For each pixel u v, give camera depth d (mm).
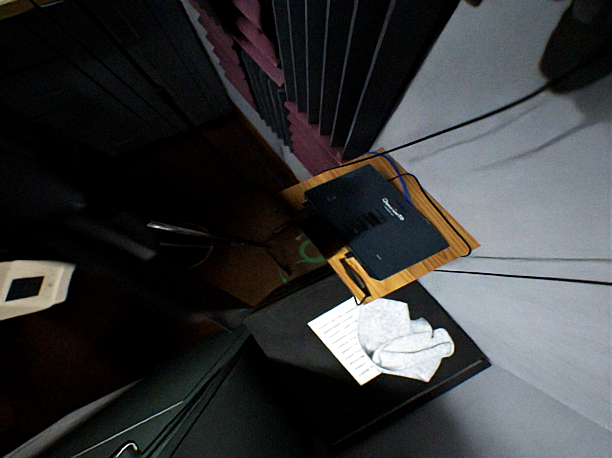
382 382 580
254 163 1450
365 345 597
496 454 414
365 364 591
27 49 764
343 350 600
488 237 310
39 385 1141
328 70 299
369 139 370
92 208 236
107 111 1084
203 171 1440
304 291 639
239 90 831
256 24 372
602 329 256
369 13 202
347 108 334
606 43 99
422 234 285
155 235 728
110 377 1146
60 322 1217
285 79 423
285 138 750
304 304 632
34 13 697
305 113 491
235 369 546
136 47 902
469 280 430
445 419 521
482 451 429
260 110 779
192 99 1229
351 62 254
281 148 1078
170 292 61
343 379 583
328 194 301
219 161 1457
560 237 225
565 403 437
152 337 1191
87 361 1166
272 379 660
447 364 588
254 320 623
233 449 392
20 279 1007
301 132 550
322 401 571
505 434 438
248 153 1470
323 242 332
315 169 687
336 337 608
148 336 1193
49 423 1098
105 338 1193
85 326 1210
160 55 959
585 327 274
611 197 171
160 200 1393
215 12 492
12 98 873
